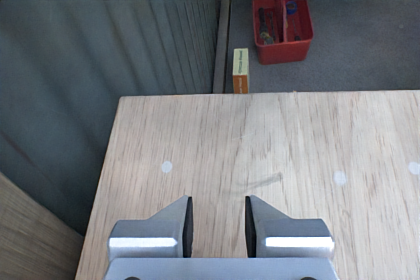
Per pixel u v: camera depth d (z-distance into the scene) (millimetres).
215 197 228
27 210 188
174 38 805
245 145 243
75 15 377
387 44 1375
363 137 230
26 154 298
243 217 219
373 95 245
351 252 197
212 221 221
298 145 236
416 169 214
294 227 98
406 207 204
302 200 217
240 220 218
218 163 240
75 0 376
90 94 400
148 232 98
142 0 567
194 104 269
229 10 1572
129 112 277
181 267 84
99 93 413
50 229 209
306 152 233
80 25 387
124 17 498
